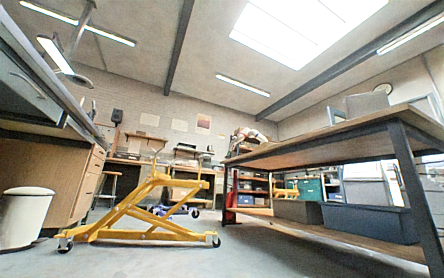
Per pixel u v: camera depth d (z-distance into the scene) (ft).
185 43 9.270
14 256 2.833
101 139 4.967
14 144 3.917
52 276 2.311
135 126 11.879
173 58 9.560
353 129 2.758
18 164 3.860
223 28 8.281
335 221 3.448
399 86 9.565
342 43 8.683
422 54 8.938
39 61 1.920
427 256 1.828
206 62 10.552
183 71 11.489
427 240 1.848
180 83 12.820
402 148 2.167
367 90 11.021
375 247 2.335
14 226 3.016
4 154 3.803
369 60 9.632
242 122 16.391
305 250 4.105
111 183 10.371
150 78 12.451
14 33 1.551
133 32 8.801
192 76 11.941
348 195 5.888
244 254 3.585
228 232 5.433
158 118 12.756
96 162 5.098
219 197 13.284
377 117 2.345
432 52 8.611
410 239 2.663
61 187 4.084
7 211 3.019
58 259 2.824
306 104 14.644
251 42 9.381
